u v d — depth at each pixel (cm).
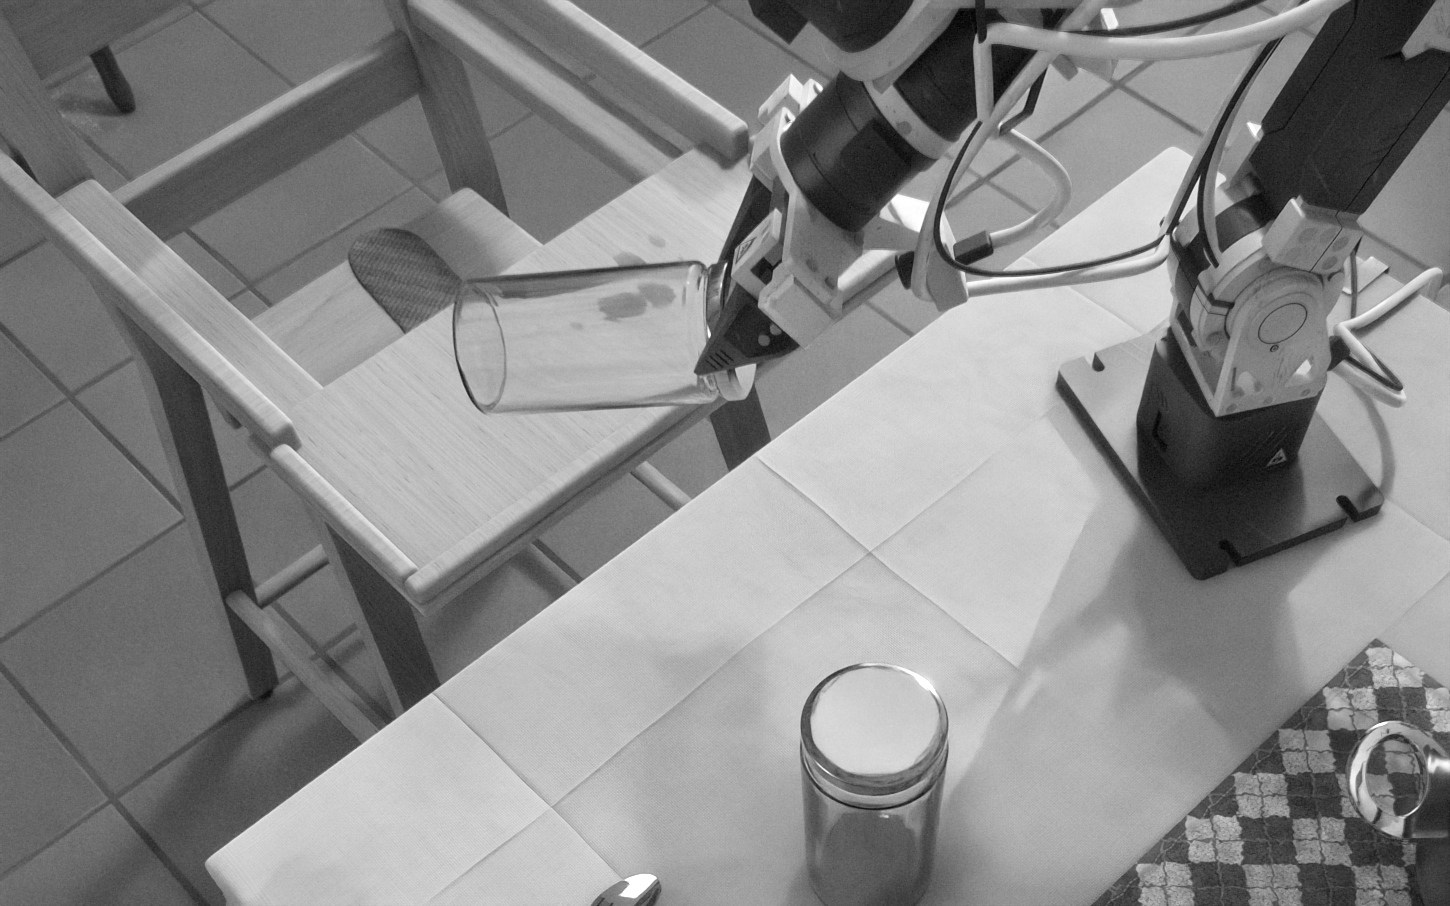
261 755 167.8
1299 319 73.3
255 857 76.3
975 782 77.0
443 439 90.8
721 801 77.0
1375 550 83.0
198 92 220.3
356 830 76.8
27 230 207.9
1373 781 76.0
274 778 166.3
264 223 207.1
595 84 218.5
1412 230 200.1
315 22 227.0
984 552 83.8
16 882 161.2
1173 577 82.6
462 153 125.0
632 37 223.1
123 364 195.9
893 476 86.4
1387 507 84.4
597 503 182.9
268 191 210.0
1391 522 83.9
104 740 169.3
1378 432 86.9
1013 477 86.2
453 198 125.9
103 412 192.0
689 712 79.5
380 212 207.5
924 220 62.9
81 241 96.5
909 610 82.1
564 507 88.3
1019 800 76.5
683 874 75.1
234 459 187.7
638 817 76.7
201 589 178.5
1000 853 75.1
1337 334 88.7
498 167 210.9
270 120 112.3
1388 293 91.9
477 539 85.5
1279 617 81.2
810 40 221.7
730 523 85.2
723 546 84.5
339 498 87.2
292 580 156.7
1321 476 84.3
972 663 80.4
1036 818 76.0
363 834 76.7
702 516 85.5
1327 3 50.6
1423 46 61.9
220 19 228.0
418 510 88.4
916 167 61.6
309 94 113.2
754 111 214.8
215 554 142.2
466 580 86.3
